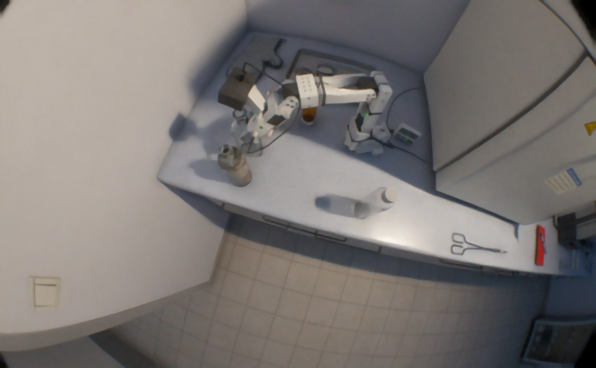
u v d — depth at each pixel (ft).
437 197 1.634
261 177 1.661
